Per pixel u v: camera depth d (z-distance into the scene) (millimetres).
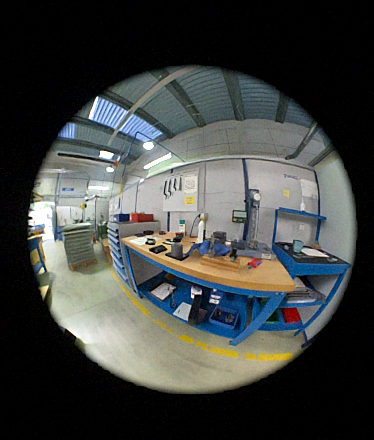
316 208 401
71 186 2803
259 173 737
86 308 373
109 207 3178
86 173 2483
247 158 769
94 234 3820
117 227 892
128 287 1114
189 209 1180
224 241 870
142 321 613
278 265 389
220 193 993
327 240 258
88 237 1222
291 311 380
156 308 867
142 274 1187
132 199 1900
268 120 1535
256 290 311
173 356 282
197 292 884
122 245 913
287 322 284
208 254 483
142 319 641
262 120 1723
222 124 2811
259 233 837
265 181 722
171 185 1276
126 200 2086
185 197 1188
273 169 637
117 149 4346
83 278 792
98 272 1157
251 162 751
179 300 891
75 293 429
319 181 289
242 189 869
